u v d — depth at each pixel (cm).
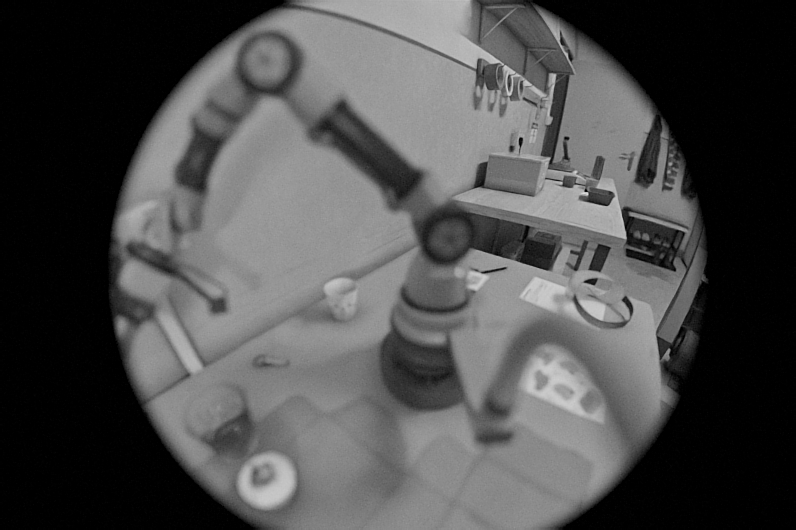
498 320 60.7
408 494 29.9
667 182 248.6
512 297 69.0
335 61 48.6
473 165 118.1
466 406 27.7
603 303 67.2
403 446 35.4
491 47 96.7
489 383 28.8
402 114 70.0
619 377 8.5
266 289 54.2
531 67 130.9
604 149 263.1
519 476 31.6
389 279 75.2
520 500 28.9
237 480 29.2
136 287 22.7
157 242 25.6
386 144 27.2
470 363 31.2
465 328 36.7
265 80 21.0
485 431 23.9
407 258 87.2
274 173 47.5
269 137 44.3
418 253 37.2
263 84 21.3
